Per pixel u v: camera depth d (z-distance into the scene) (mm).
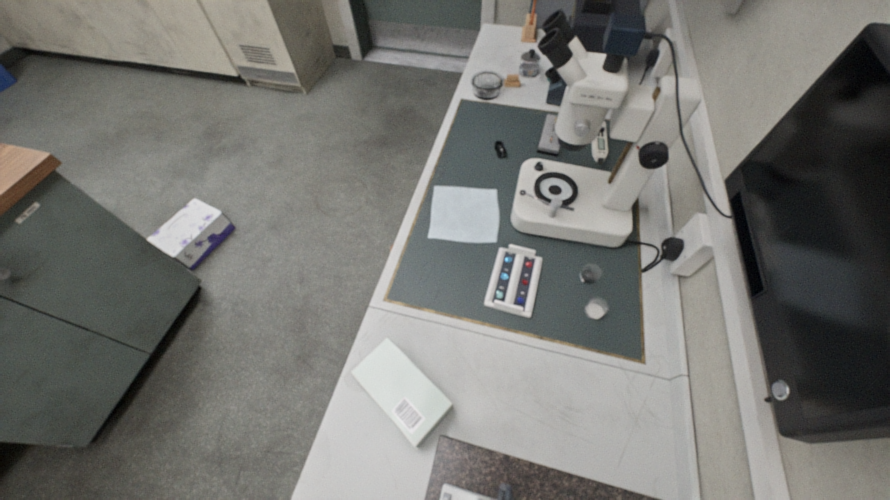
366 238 1902
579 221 797
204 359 1567
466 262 818
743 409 462
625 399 650
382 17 2720
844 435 283
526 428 628
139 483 1316
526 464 574
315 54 2624
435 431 629
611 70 572
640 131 627
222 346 1597
